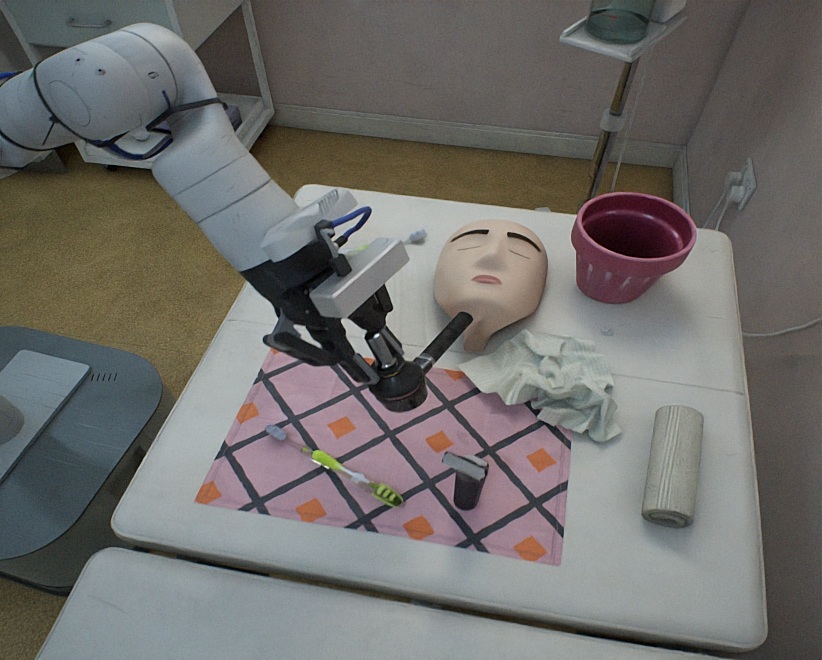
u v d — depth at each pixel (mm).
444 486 692
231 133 476
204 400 764
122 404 1145
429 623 606
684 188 1882
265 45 1964
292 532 661
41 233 1859
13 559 982
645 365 799
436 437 730
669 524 657
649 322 844
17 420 1087
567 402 753
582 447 724
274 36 1931
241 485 693
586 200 1449
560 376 750
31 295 1701
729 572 634
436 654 586
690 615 608
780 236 1142
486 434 733
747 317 1223
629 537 658
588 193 1430
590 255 779
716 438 733
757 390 1110
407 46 1881
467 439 729
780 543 913
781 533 917
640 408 758
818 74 1094
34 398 1141
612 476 702
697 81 1805
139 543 675
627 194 827
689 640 602
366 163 2080
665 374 790
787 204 1137
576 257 842
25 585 1196
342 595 628
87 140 474
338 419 746
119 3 1469
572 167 2067
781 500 940
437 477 699
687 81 1811
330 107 2122
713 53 1724
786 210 1137
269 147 2133
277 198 488
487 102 1995
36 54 1648
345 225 968
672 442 681
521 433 735
